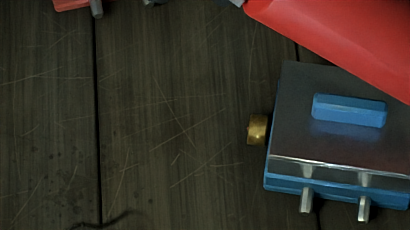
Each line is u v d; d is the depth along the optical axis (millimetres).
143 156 808
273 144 746
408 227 779
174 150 809
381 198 770
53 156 809
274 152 743
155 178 800
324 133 748
